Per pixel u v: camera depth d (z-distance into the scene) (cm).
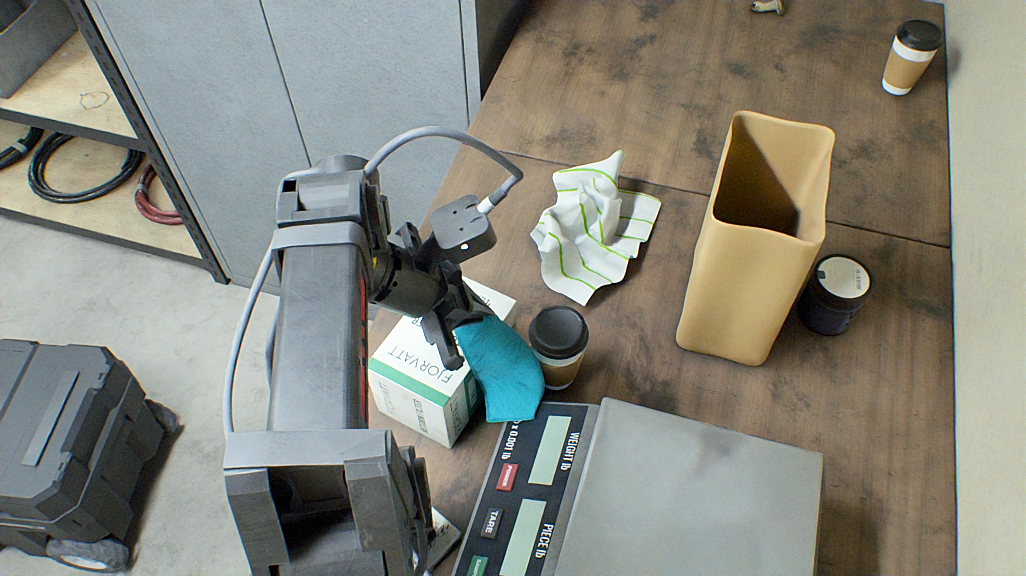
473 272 102.5
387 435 42.3
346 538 44.6
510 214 108.3
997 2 109.6
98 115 175.0
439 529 81.1
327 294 50.2
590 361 94.6
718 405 91.1
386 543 43.6
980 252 94.8
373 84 136.0
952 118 117.9
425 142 143.9
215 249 199.0
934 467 86.4
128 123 173.4
